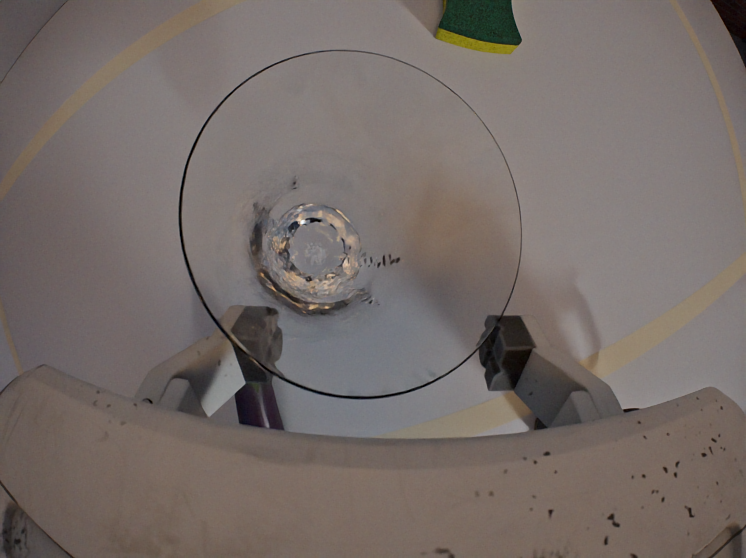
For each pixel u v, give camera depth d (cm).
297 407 26.7
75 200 23.4
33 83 20.0
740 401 29.9
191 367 6.8
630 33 21.2
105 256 24.5
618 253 25.1
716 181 23.8
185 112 22.7
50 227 23.7
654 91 22.4
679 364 27.3
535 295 25.5
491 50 21.9
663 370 27.2
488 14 19.3
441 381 26.5
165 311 25.3
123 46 20.9
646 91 22.4
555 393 7.3
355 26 21.9
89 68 20.9
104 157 22.9
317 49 22.2
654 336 26.5
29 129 21.4
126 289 25.0
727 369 28.2
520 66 22.5
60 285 24.8
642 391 27.5
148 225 24.1
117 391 26.7
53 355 26.1
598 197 24.3
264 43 22.0
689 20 19.6
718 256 25.3
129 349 25.9
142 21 20.5
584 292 25.6
